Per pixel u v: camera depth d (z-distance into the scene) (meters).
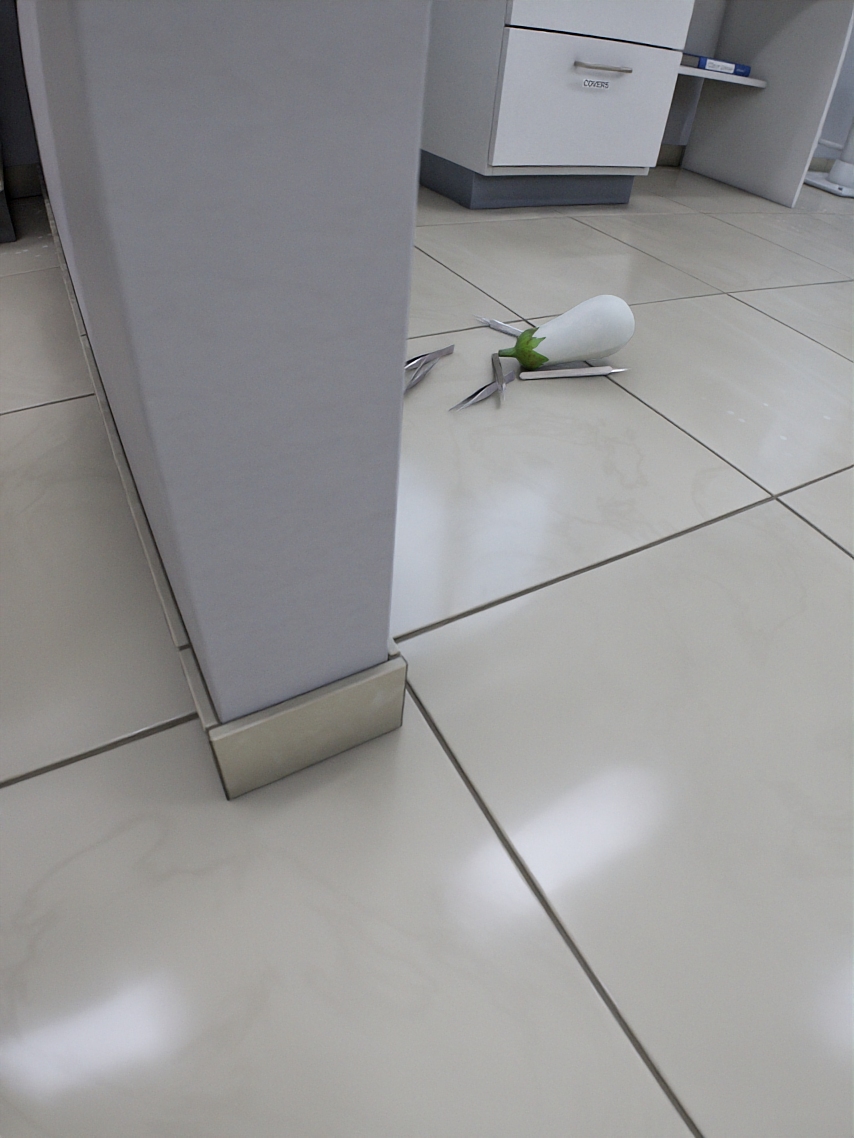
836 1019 0.303
